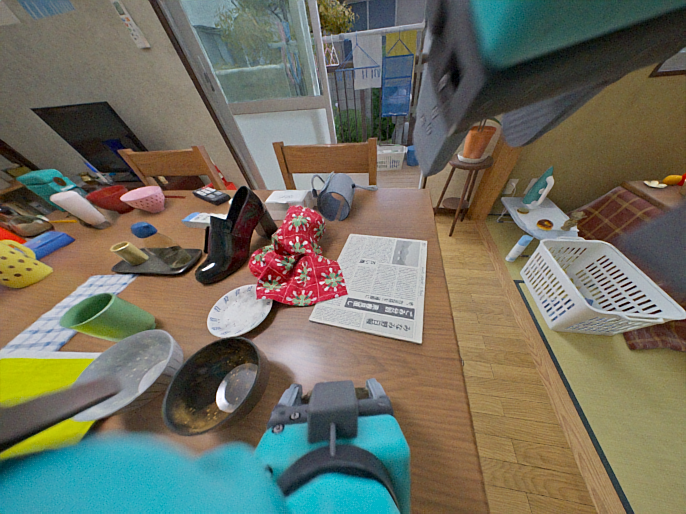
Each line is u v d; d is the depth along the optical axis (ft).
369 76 6.751
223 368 0.869
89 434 0.806
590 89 0.295
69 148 5.915
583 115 3.793
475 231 5.175
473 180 4.529
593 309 2.563
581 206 5.156
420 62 6.579
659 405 2.505
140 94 4.549
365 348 0.964
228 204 2.159
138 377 0.893
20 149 6.185
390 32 5.548
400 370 0.884
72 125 4.677
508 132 0.434
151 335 0.898
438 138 0.330
